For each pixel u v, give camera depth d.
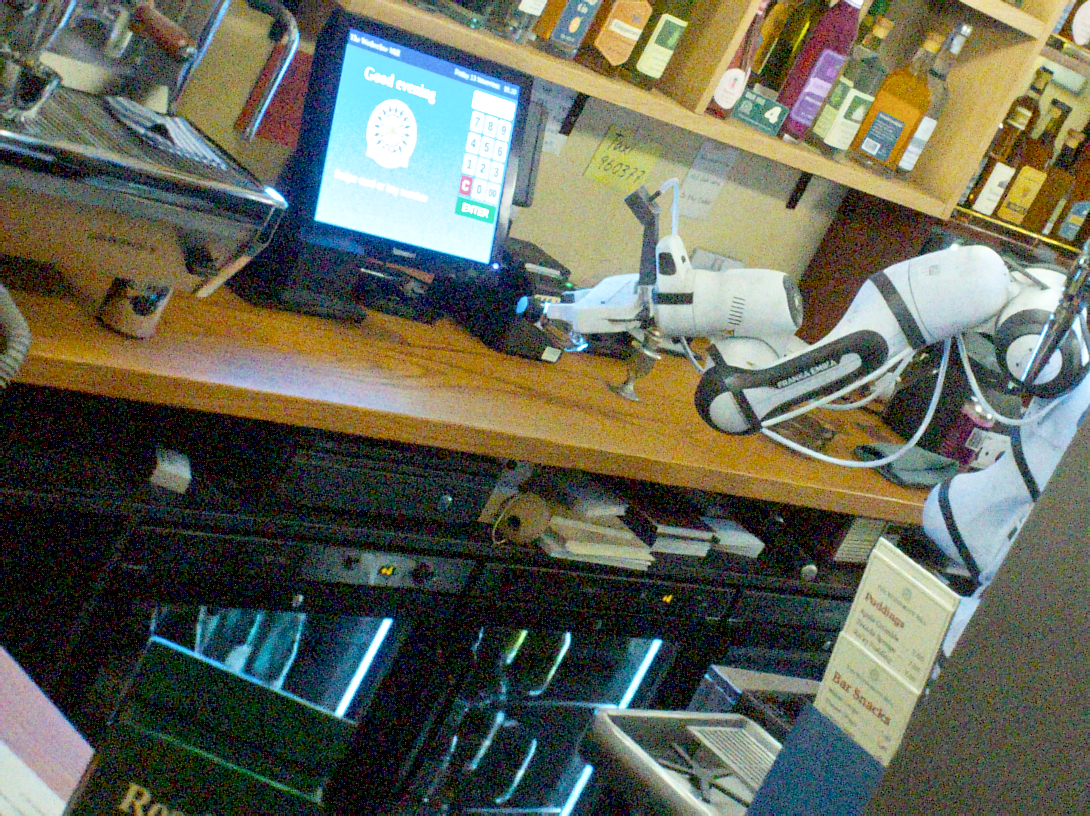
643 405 3.856
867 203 4.623
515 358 3.732
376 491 3.298
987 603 2.105
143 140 2.872
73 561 3.020
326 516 3.252
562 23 3.637
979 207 4.702
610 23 3.710
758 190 4.470
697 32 3.894
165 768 1.460
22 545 3.080
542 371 3.740
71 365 2.775
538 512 3.501
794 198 4.545
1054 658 2.059
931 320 3.119
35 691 2.005
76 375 2.787
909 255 4.569
